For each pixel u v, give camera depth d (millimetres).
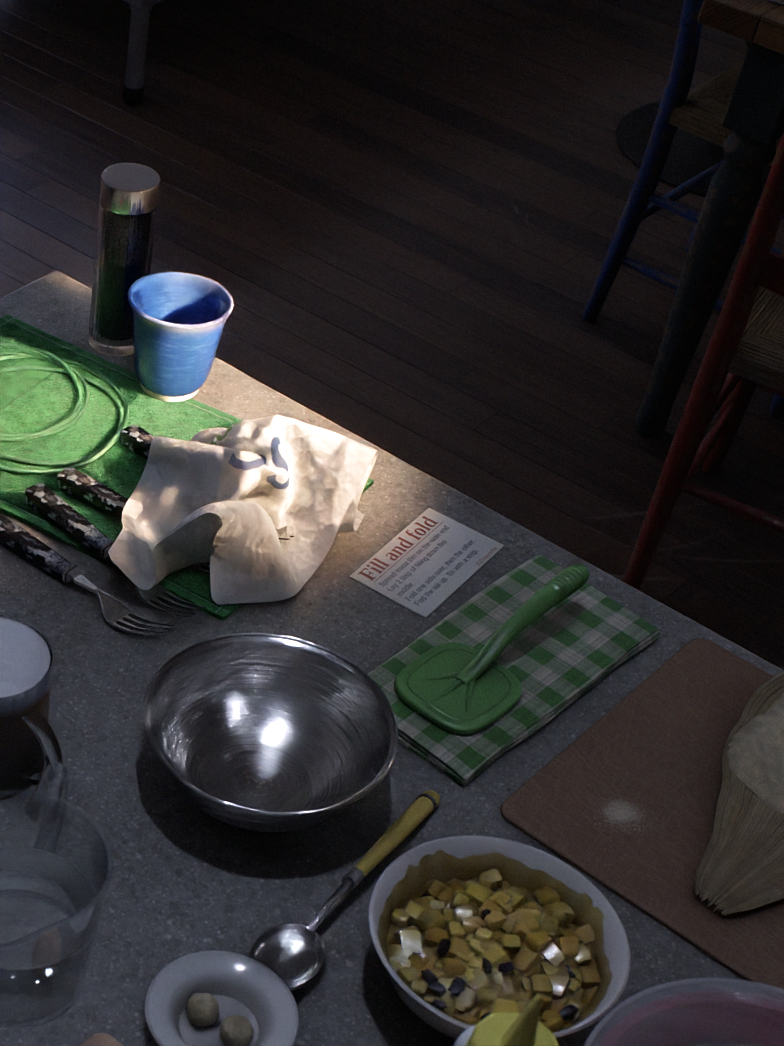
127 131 3794
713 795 1185
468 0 4319
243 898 1115
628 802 1178
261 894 1118
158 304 1474
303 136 3805
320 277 3410
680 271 3470
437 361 3223
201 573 1327
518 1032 830
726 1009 984
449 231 3547
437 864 1077
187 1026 1040
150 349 1438
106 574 1329
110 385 1489
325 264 3444
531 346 3267
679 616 1317
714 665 1275
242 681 1202
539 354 3250
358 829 1159
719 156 3730
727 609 2769
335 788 1160
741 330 2445
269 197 3618
